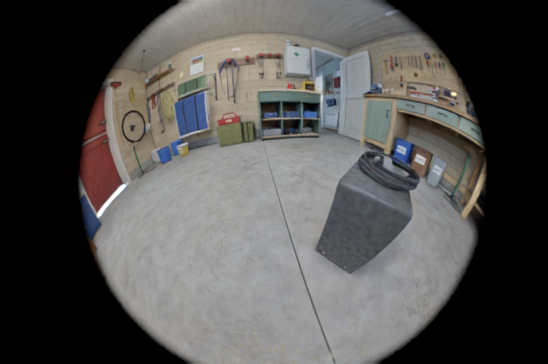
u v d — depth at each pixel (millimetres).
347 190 190
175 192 661
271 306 198
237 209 545
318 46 1339
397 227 126
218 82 1471
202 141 1984
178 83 1161
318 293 225
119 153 562
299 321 155
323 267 298
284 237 413
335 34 905
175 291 158
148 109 1100
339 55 1462
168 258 256
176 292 156
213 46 969
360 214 183
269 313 179
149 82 713
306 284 259
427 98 334
